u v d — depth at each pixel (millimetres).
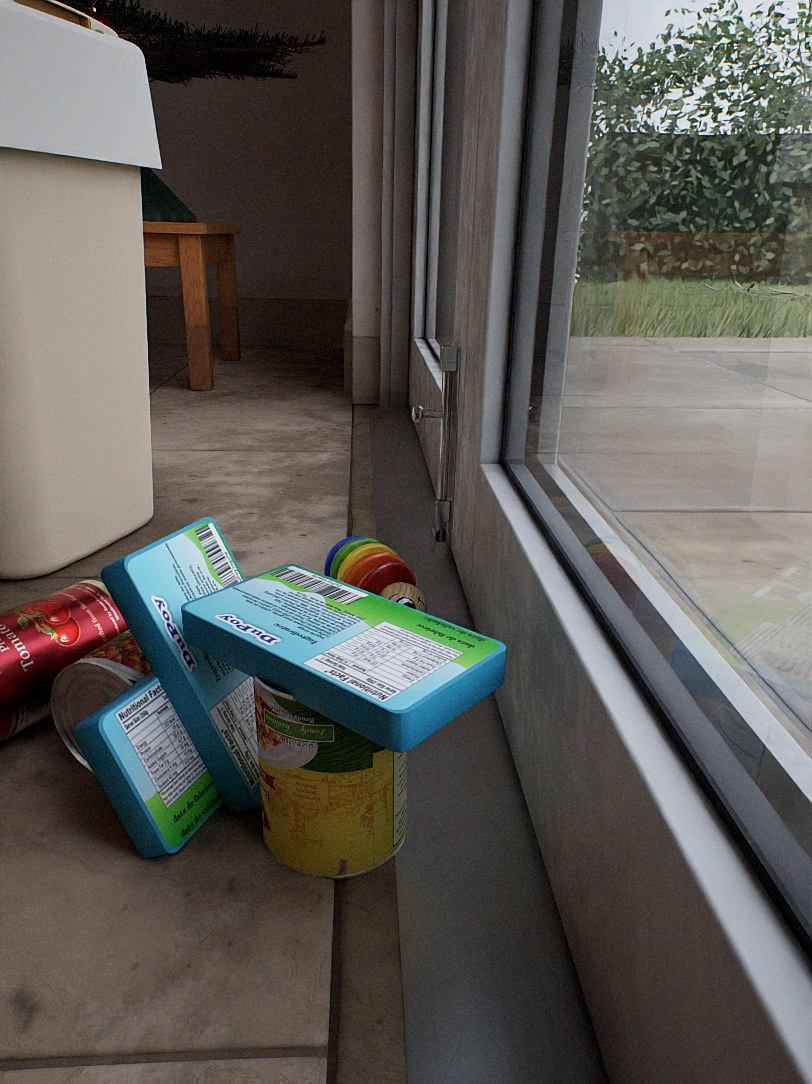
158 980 338
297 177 2069
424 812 431
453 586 704
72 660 488
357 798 377
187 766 416
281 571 445
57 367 673
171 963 345
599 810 297
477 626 597
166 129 2018
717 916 203
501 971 339
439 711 332
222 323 1888
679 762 260
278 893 382
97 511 753
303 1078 301
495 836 413
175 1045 312
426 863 397
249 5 1932
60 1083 298
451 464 746
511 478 553
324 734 361
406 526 846
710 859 220
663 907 236
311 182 2074
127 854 404
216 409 1402
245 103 2004
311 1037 315
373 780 378
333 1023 324
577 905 327
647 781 251
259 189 2075
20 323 631
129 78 690
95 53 649
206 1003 328
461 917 364
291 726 363
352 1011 326
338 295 2164
